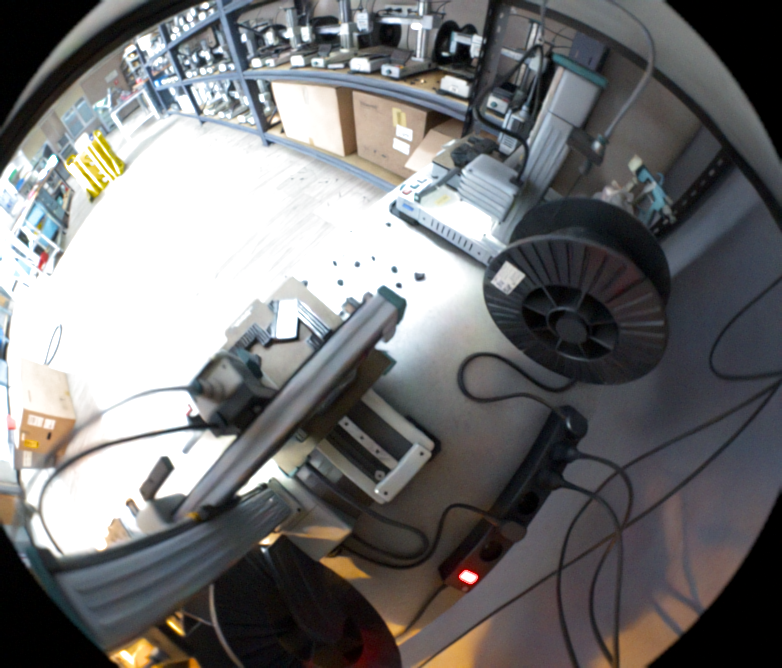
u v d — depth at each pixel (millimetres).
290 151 1485
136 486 294
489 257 409
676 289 371
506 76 141
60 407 718
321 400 195
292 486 277
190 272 1152
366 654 122
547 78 480
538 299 289
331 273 441
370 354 300
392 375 382
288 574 186
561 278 218
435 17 445
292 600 150
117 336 1027
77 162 1123
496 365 385
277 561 195
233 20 552
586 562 210
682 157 388
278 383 288
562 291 257
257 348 303
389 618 238
